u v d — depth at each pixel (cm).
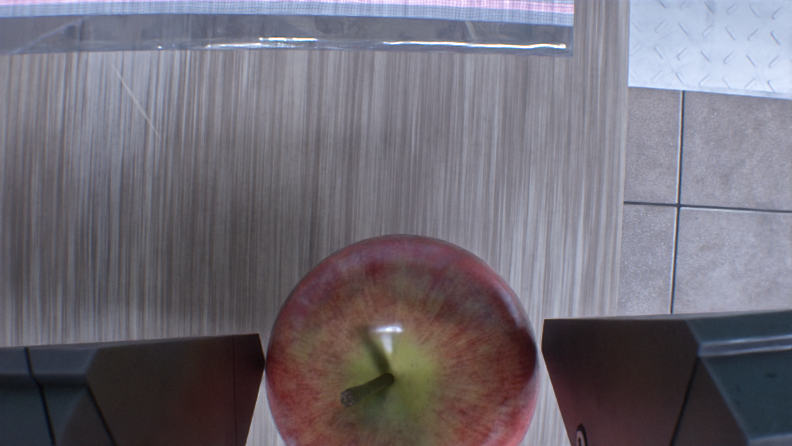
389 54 25.6
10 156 26.2
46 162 26.2
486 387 14.6
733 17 105.4
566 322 14.1
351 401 13.9
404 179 25.7
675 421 8.2
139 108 26.0
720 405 6.9
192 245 26.1
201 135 25.9
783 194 107.7
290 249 26.0
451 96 25.6
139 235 26.1
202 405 11.8
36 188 26.2
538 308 25.7
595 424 12.0
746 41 105.9
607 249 25.6
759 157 107.6
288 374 15.3
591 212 25.5
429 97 25.6
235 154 25.9
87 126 26.1
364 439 14.7
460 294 15.2
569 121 25.4
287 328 15.8
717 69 106.8
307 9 25.4
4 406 7.2
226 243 26.0
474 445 14.6
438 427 14.6
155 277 26.2
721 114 107.6
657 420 8.8
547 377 25.8
